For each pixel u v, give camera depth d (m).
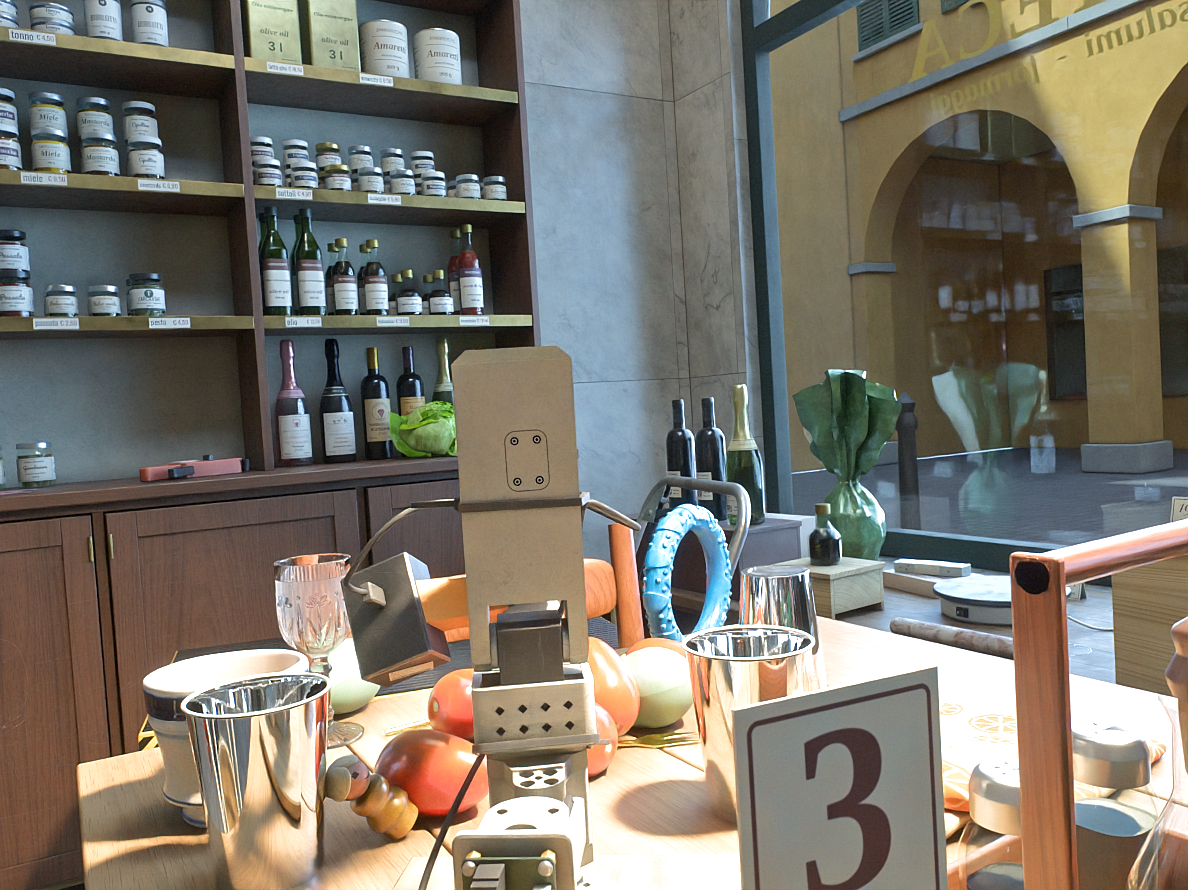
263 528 2.091
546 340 2.914
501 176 2.694
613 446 3.037
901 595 2.059
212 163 2.413
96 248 2.281
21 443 2.078
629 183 3.066
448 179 2.735
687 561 2.249
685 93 3.097
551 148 2.921
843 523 2.257
